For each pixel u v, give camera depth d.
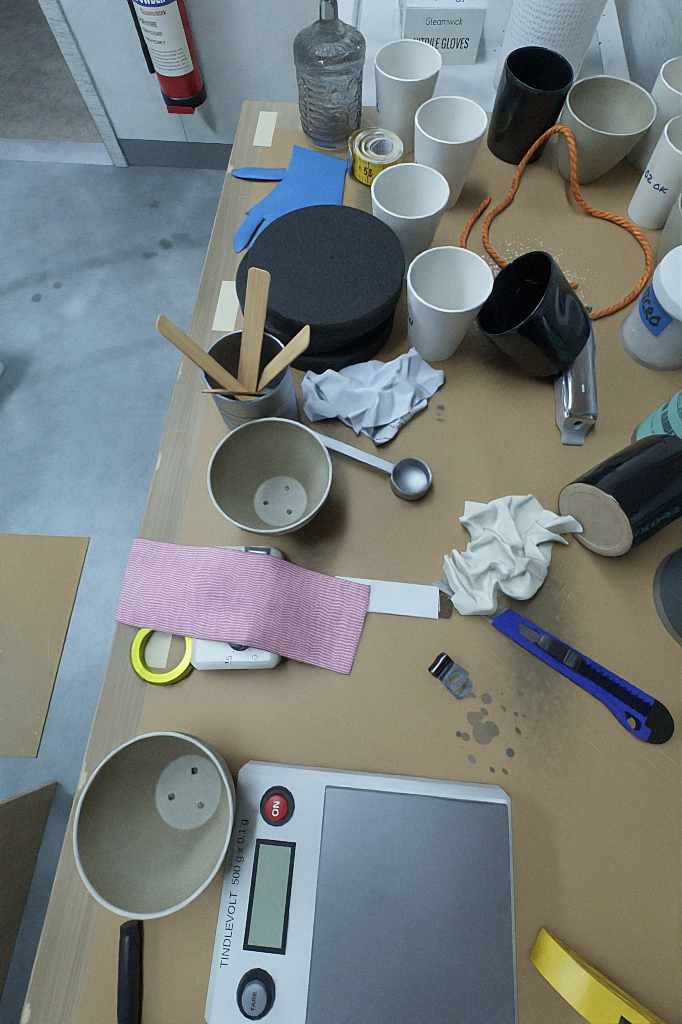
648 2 0.748
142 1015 0.298
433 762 0.346
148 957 0.308
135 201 1.809
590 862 0.324
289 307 0.398
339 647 0.371
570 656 0.360
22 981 1.006
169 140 1.773
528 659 0.370
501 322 0.446
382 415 0.426
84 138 1.938
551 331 0.390
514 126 0.525
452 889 0.294
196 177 1.852
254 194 0.550
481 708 0.358
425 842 0.303
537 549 0.377
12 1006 0.992
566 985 0.277
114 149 1.810
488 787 0.324
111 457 1.433
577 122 0.485
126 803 0.315
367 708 0.359
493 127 0.549
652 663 0.368
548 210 0.537
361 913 0.290
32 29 2.206
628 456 0.352
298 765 0.338
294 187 0.545
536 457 0.430
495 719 0.355
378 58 0.512
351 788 0.315
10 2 2.285
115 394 1.510
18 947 1.026
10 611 1.272
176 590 0.366
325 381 0.438
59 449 1.444
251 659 0.343
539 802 0.336
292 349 0.343
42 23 2.222
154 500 0.419
